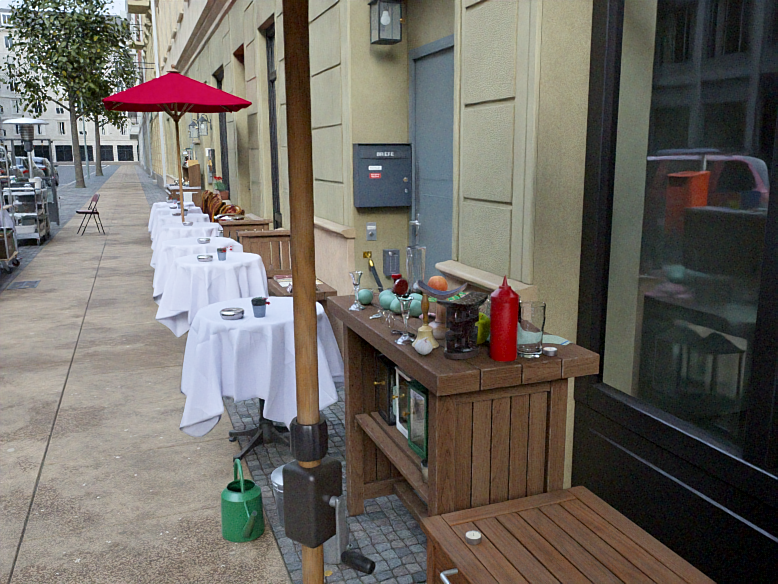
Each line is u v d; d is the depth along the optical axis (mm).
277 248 5594
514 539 1680
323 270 5137
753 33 2940
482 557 1606
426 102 4240
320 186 5139
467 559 1595
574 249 2538
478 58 2712
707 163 2980
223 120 11139
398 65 4408
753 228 3145
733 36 2905
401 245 4644
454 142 2972
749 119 3019
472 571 1549
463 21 2817
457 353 1925
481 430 2007
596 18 2361
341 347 4827
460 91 2909
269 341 3076
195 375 3154
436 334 2153
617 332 2681
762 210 3145
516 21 2442
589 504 1842
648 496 2295
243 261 4907
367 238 4541
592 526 1737
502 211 2625
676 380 3147
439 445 1943
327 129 4842
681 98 2867
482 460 2028
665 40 2786
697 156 2953
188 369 3327
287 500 1083
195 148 14641
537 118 2383
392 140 4486
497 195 2652
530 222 2452
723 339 3205
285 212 6402
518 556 1609
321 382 3233
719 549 2020
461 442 1990
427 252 4401
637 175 2578
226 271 4796
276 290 4693
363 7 4260
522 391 2018
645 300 2996
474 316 1979
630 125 2526
